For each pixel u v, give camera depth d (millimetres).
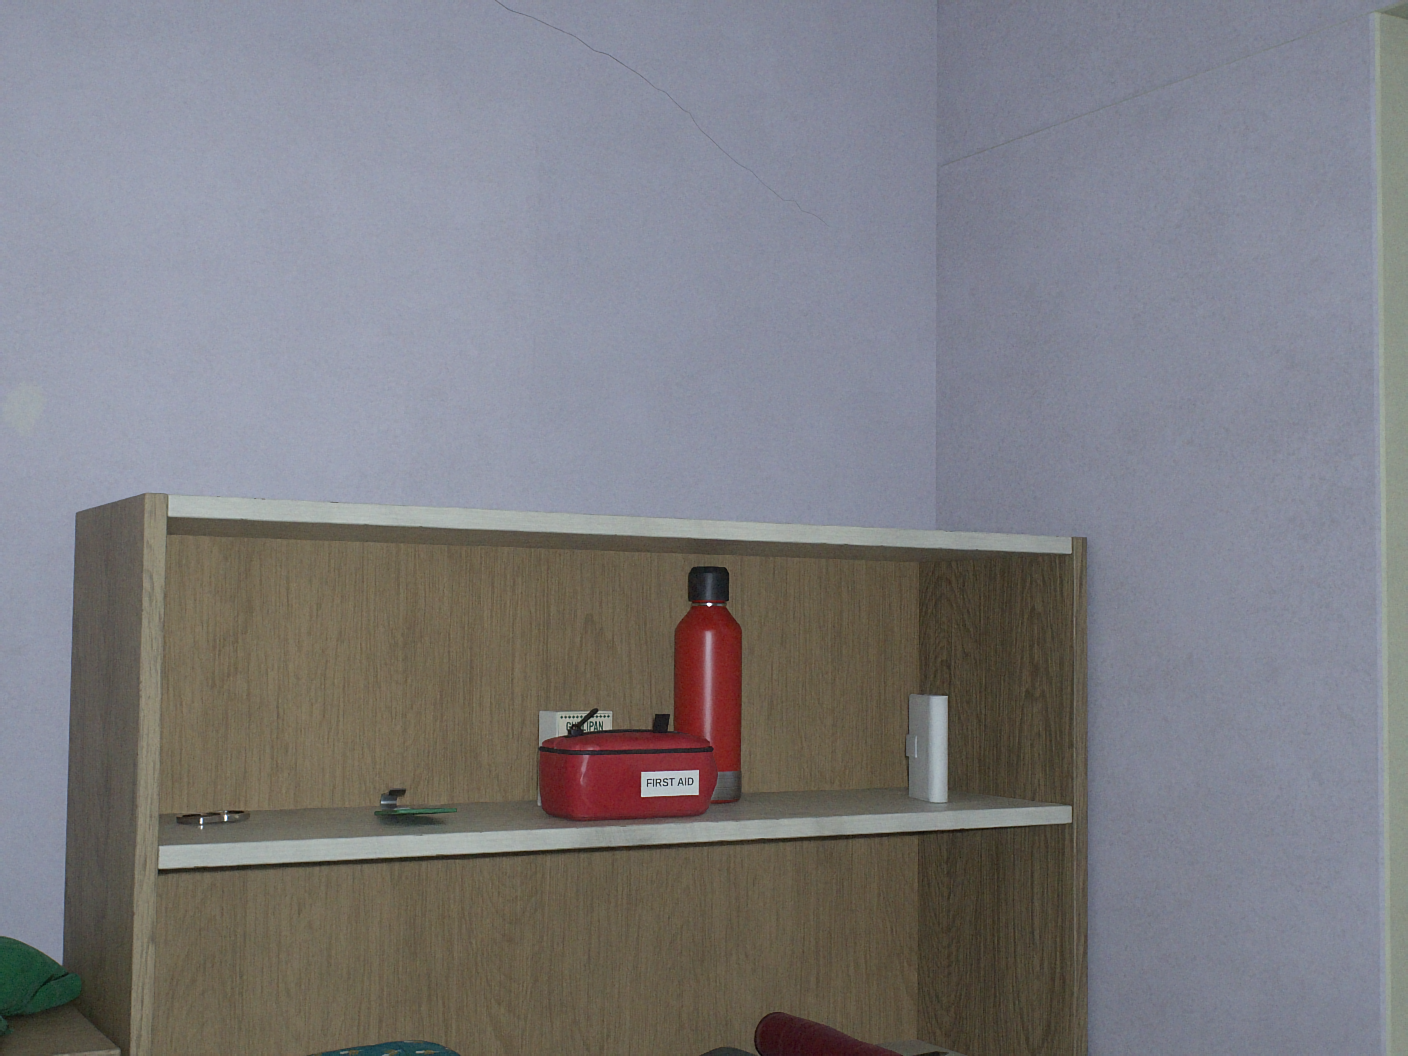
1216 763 1732
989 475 2044
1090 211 1915
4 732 1621
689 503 1969
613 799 1651
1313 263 1653
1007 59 2044
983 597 1999
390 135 1823
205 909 1692
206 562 1707
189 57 1729
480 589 1839
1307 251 1659
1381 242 1594
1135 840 1822
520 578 1861
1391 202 1602
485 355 1862
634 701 1917
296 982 1730
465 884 1817
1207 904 1735
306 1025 1733
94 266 1678
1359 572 1595
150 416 1696
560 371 1902
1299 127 1673
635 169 1956
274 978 1720
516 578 1859
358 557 1779
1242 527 1715
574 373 1910
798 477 2038
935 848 2056
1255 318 1711
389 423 1809
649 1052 1907
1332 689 1616
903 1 2139
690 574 1871
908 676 2088
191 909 1686
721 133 2010
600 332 1927
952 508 2100
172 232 1714
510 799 1844
